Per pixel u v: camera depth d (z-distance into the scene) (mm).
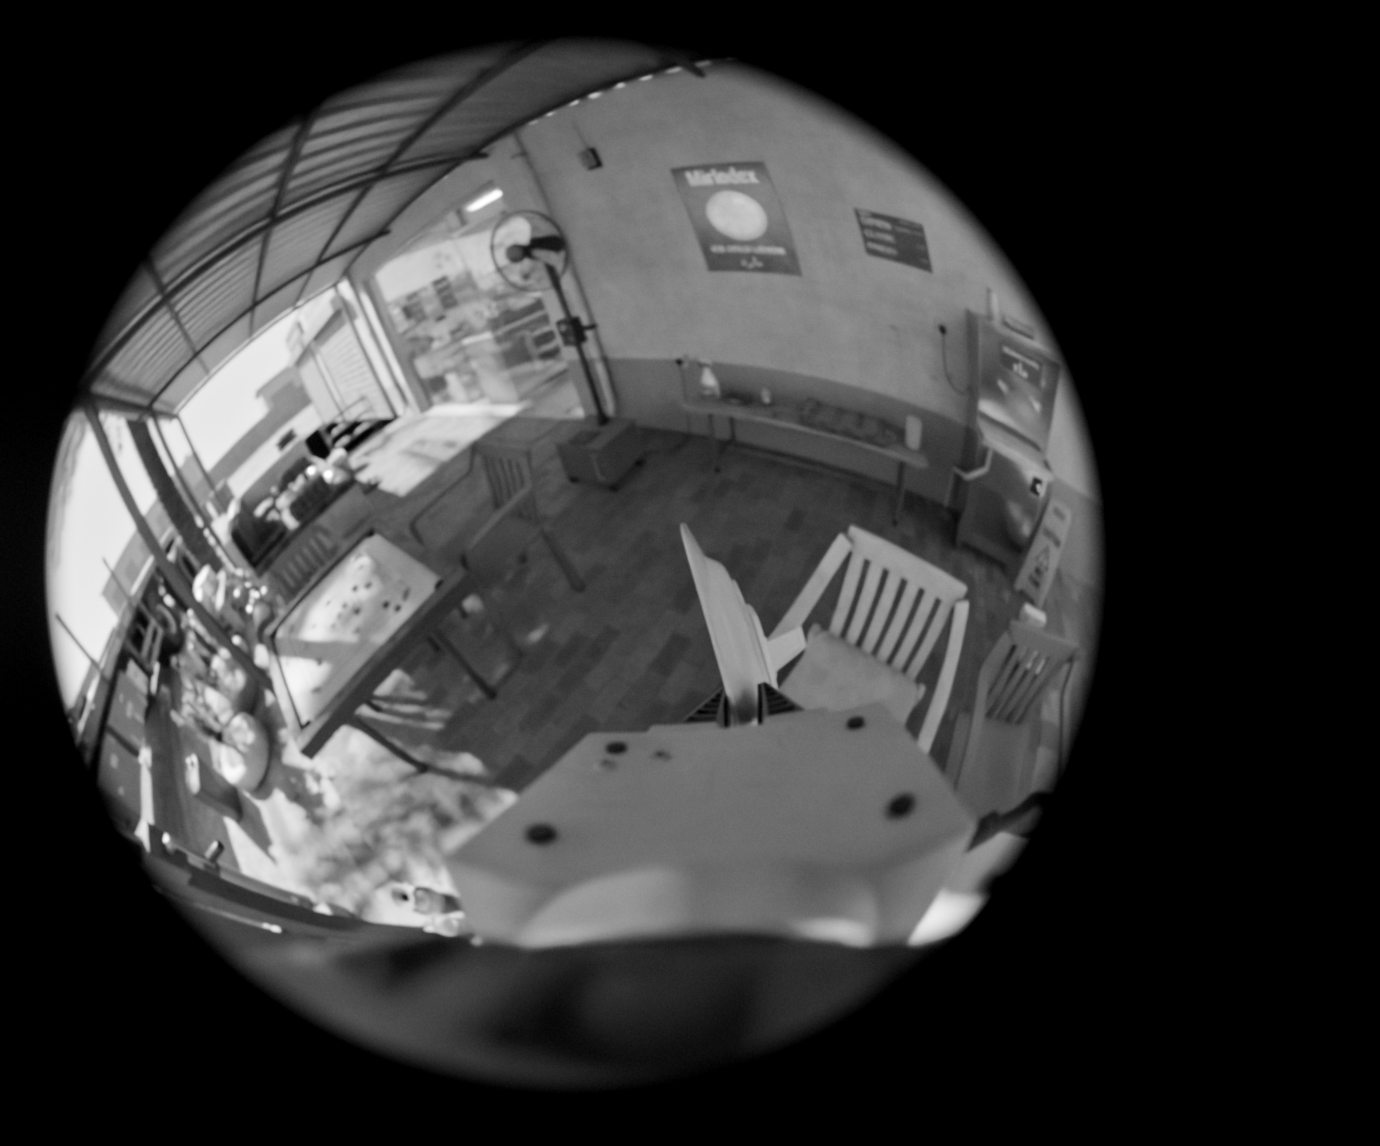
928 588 687
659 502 2402
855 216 844
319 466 4331
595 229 1959
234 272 1203
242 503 3730
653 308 2263
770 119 575
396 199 2015
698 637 1692
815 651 1019
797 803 62
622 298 2339
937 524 1561
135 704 1534
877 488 1790
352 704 1063
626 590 2003
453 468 3645
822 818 52
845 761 70
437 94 507
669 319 2259
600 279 2305
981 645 1002
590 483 2755
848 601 941
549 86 678
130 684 1601
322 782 1599
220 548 2781
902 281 951
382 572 1447
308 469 4538
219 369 3083
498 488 1933
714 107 669
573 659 1809
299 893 986
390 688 1978
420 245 4554
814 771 72
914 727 997
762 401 2029
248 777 1530
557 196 1829
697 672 1577
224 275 1092
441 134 1026
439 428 4713
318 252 2239
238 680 2194
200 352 1842
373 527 1745
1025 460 663
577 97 854
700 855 54
